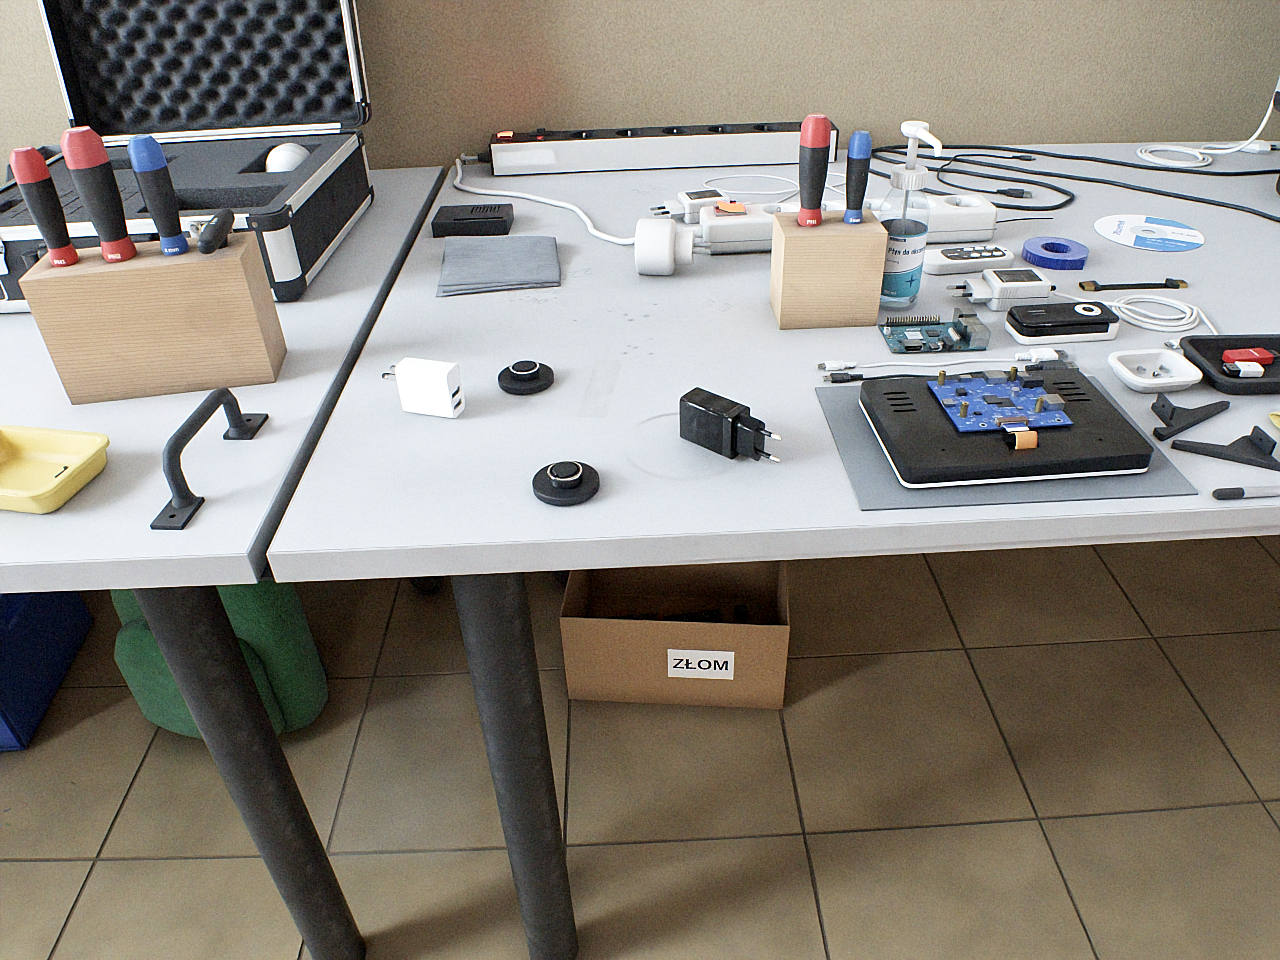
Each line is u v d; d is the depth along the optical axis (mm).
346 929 1039
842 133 1371
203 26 1136
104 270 723
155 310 746
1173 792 1268
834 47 1300
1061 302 886
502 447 701
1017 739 1358
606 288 944
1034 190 1169
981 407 681
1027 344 812
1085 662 1479
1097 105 1355
